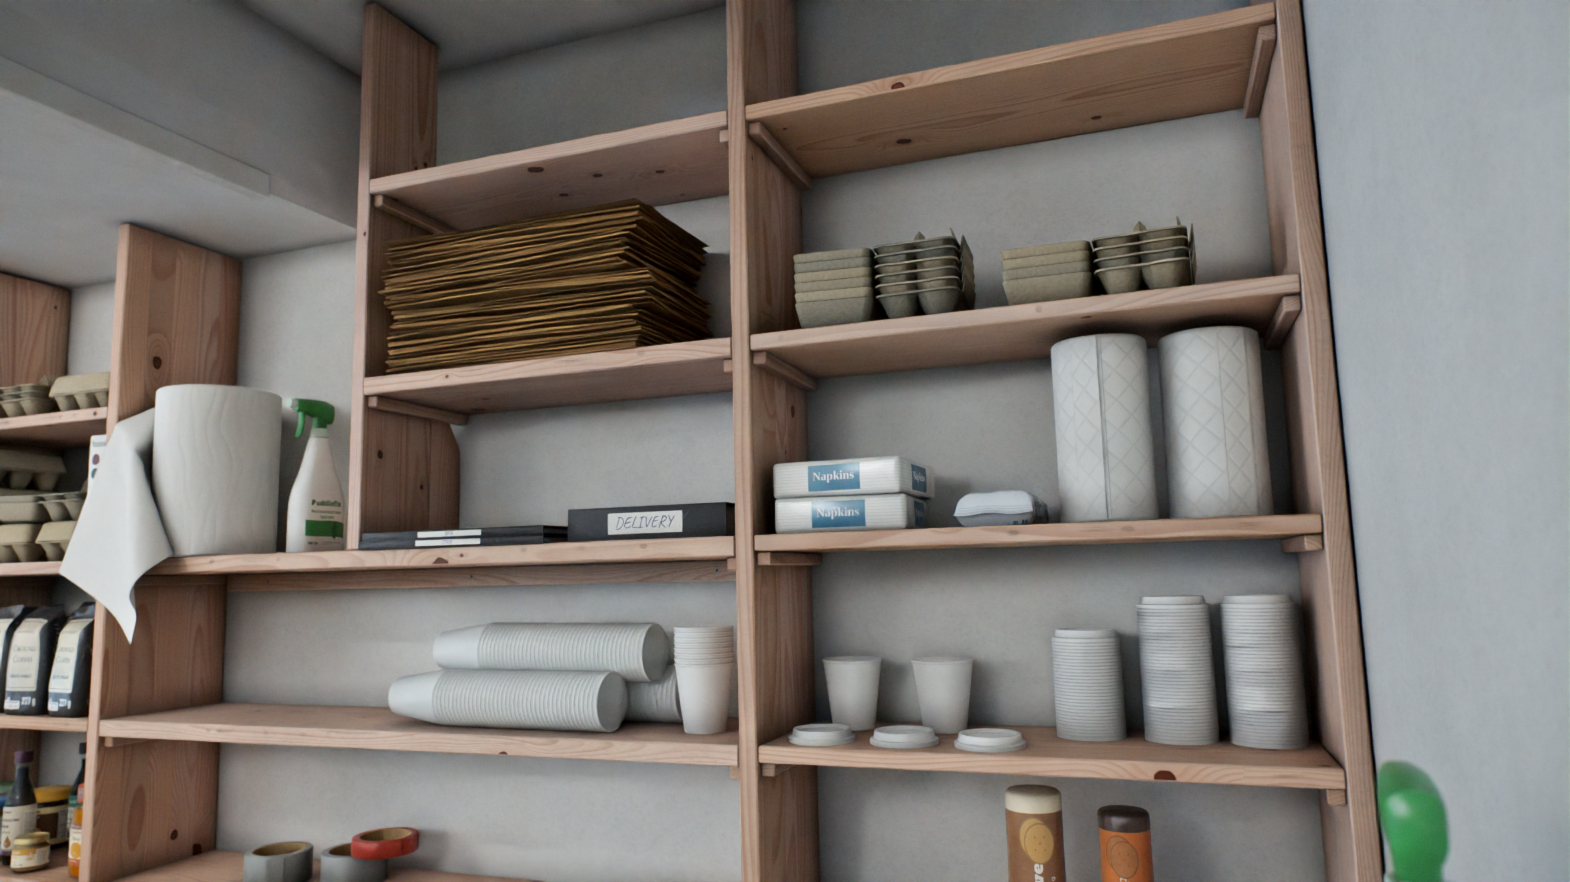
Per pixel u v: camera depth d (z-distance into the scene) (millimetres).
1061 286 1194
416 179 1527
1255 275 1315
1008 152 1449
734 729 1376
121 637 1679
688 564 1530
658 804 1527
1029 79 1249
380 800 1705
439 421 1673
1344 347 1020
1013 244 1432
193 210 1699
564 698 1370
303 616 1808
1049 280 1199
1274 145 1209
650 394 1571
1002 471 1402
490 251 1455
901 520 1228
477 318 1446
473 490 1709
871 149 1445
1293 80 1106
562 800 1585
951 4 1505
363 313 1538
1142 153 1383
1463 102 610
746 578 1266
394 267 1602
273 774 1792
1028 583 1372
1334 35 963
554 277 1432
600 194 1586
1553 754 540
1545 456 522
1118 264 1174
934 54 1505
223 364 1900
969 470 1418
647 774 1539
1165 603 1206
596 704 1351
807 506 1267
